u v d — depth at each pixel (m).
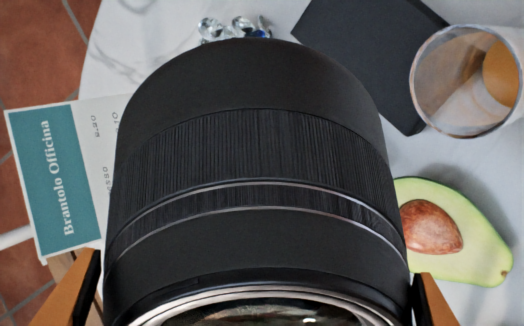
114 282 0.247
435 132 0.607
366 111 0.286
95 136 0.607
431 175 0.614
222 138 0.251
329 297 0.228
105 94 0.769
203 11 0.697
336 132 0.262
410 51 0.575
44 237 0.565
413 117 0.581
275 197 0.236
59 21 1.771
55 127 0.583
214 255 0.226
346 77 0.287
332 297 0.228
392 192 0.274
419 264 0.595
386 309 0.234
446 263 0.589
